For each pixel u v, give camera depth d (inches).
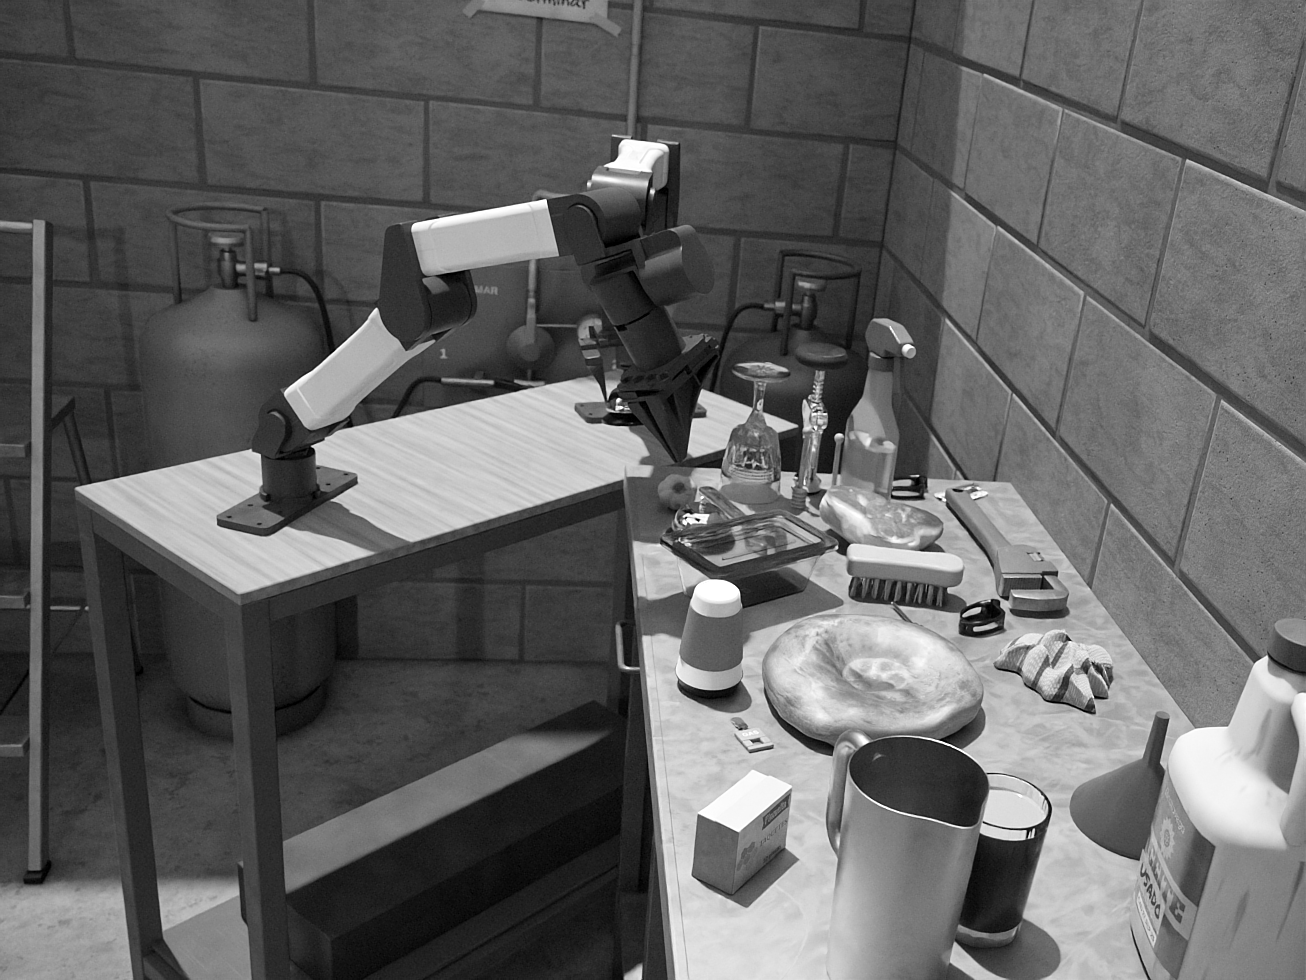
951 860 35.20
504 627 118.45
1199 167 55.82
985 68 84.90
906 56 104.00
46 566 86.80
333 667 115.67
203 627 99.18
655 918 59.77
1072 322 68.88
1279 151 49.79
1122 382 62.67
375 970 75.84
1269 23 50.68
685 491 67.55
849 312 103.63
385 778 102.35
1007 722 53.04
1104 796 47.01
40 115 95.19
